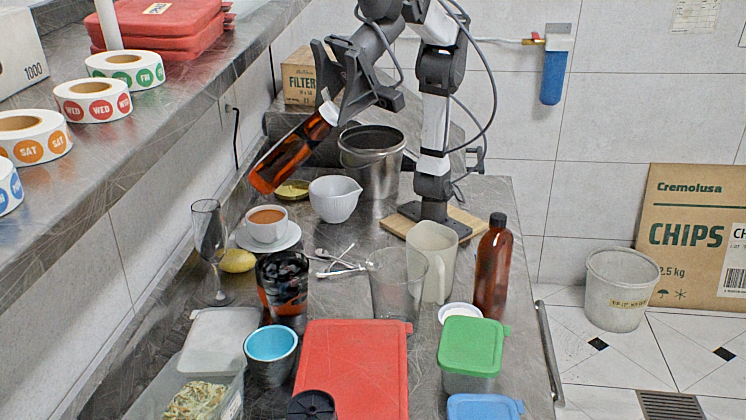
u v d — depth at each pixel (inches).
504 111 94.57
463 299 49.75
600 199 100.63
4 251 15.80
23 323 32.95
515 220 60.60
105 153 20.80
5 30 24.77
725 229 98.99
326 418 30.33
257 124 70.59
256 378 41.06
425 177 55.37
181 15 31.04
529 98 93.26
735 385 89.94
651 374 91.29
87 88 24.03
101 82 24.02
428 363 43.50
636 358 94.04
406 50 91.21
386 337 41.53
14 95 25.25
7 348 31.95
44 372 34.91
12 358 32.35
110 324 41.20
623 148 96.03
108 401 38.35
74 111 22.70
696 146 95.01
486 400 36.85
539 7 86.85
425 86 51.48
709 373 91.79
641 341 97.28
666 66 89.52
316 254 54.74
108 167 19.91
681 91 91.11
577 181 99.38
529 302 49.51
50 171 19.61
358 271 53.00
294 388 37.53
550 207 102.09
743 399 87.77
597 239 104.37
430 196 55.97
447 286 51.23
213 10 32.67
